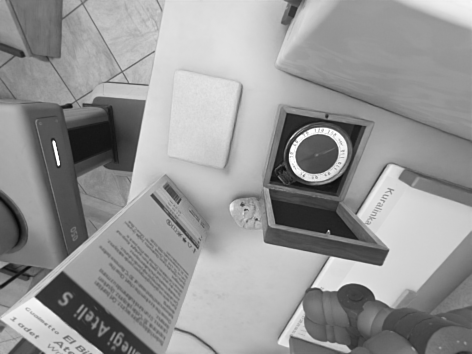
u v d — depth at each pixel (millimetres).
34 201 344
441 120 183
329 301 80
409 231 296
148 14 997
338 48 97
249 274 369
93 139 843
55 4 987
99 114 865
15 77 1169
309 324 90
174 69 267
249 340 429
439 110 147
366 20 64
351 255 181
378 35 70
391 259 315
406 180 256
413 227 293
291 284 367
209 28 247
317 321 81
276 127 246
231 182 312
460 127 183
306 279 360
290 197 269
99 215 1268
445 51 65
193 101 262
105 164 1016
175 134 279
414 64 83
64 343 142
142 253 210
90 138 826
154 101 283
